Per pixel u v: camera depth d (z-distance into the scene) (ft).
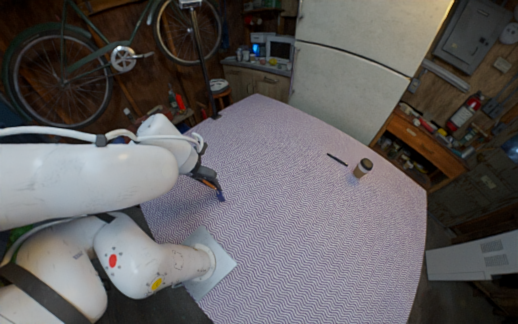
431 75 1.550
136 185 0.391
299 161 1.996
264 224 1.488
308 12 1.447
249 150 2.136
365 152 2.109
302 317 0.886
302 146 2.175
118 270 0.331
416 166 2.886
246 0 3.196
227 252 1.307
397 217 1.382
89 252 0.357
